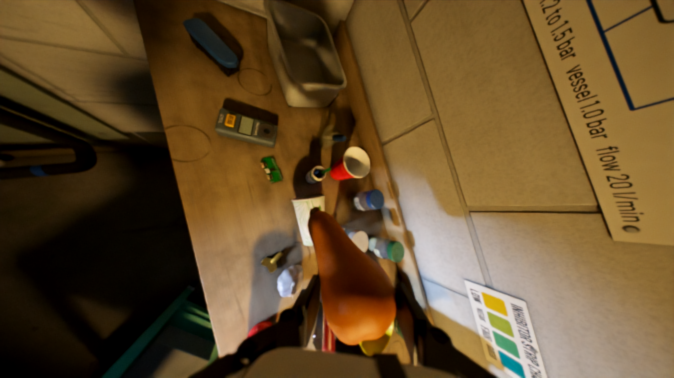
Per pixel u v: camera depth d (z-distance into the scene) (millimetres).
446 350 72
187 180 267
